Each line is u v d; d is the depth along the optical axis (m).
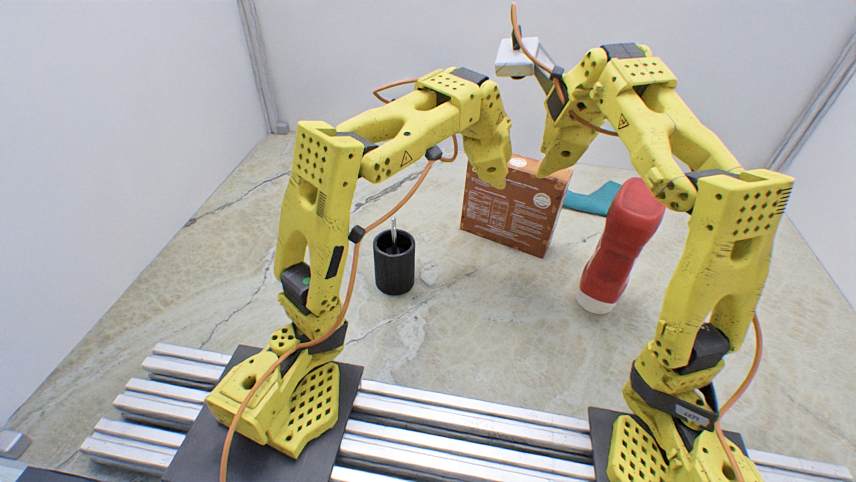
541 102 0.735
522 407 0.449
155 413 0.405
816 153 0.656
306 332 0.369
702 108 0.695
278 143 0.825
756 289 0.296
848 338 0.524
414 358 0.489
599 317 0.538
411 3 0.668
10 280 0.409
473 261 0.605
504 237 0.621
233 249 0.611
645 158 0.306
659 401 0.342
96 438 0.387
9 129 0.390
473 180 0.587
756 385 0.475
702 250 0.277
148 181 0.563
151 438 0.387
